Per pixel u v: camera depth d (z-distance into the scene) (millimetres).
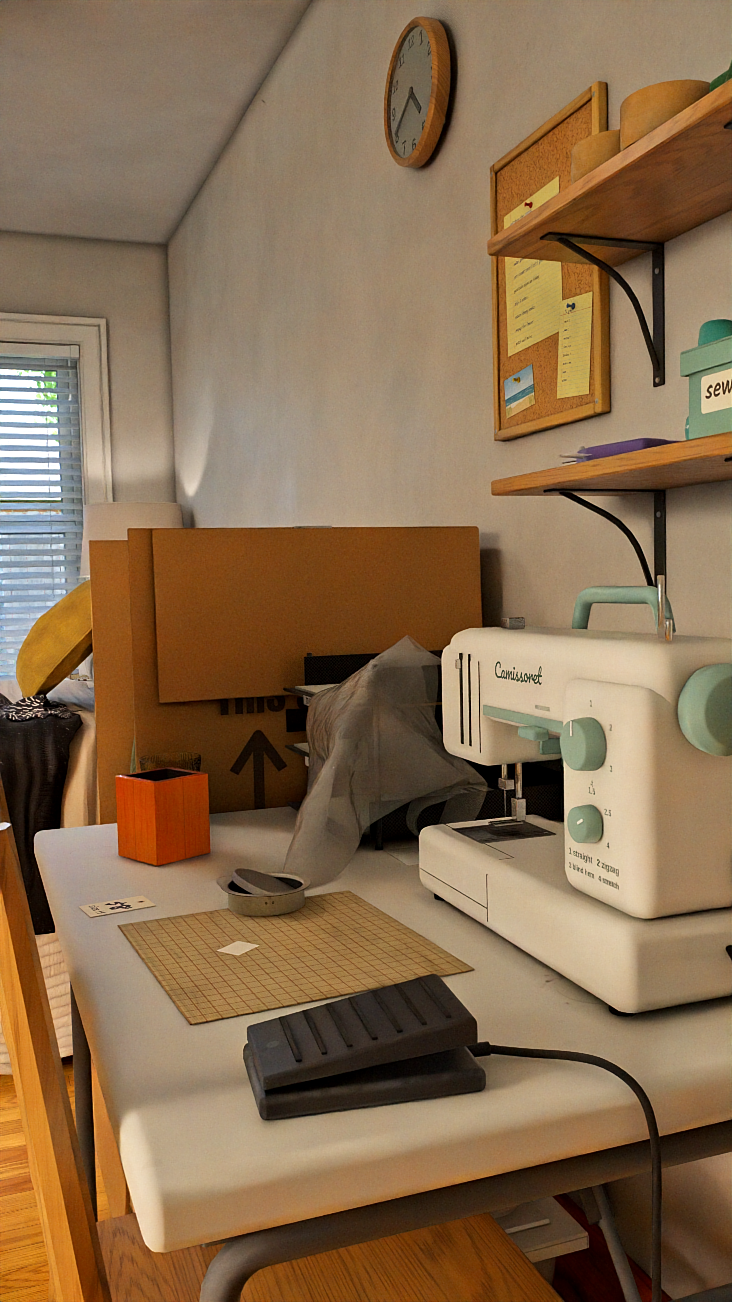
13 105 3037
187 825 1331
